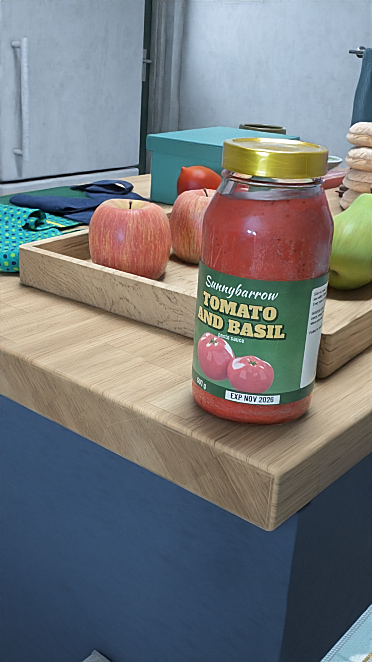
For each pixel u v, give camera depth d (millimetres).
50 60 2270
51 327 578
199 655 526
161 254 669
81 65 2367
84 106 2423
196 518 494
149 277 675
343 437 458
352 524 514
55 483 587
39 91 2270
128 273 601
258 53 3461
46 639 653
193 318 565
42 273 649
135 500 530
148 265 664
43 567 628
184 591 520
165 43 3697
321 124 3346
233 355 430
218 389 443
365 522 534
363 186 1010
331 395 494
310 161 401
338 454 459
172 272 710
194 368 461
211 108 3702
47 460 587
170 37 3669
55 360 521
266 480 407
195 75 3715
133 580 554
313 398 488
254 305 416
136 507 531
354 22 3137
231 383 437
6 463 625
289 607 466
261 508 415
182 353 545
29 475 608
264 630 479
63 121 2373
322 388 503
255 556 468
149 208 662
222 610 500
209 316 435
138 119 2629
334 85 3262
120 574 562
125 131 2596
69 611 619
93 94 2438
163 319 582
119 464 531
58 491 587
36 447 592
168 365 524
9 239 780
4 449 622
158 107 3783
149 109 3804
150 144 1004
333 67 3245
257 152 397
